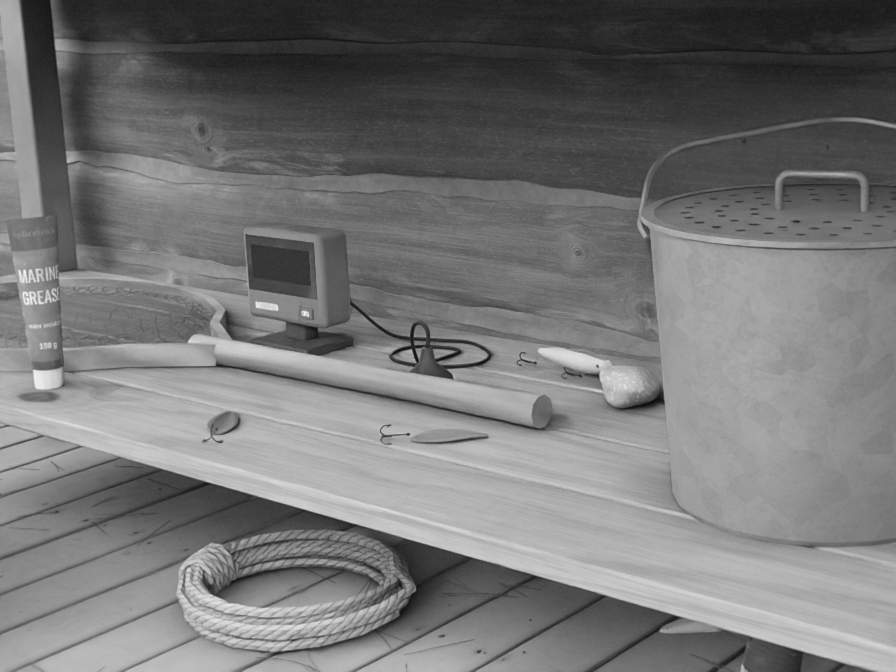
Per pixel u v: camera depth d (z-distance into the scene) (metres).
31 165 2.084
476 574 1.654
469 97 1.665
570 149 1.590
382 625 1.538
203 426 1.392
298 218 1.880
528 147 1.626
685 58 1.493
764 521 1.067
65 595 1.642
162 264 2.085
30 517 1.882
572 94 1.576
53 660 1.491
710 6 1.450
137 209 2.082
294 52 1.839
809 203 1.137
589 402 1.415
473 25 1.646
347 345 1.651
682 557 1.050
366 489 1.210
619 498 1.168
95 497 1.943
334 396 1.469
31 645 1.526
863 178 1.088
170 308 1.873
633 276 1.569
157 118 2.012
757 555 1.048
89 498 1.940
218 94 1.929
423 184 1.748
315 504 1.216
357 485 1.220
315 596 1.613
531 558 1.078
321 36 1.805
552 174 1.620
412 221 1.758
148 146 2.046
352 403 1.444
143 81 2.019
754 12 1.423
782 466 1.047
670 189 1.529
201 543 1.773
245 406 1.449
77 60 2.110
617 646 1.470
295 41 1.833
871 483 1.041
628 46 1.530
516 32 1.612
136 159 2.074
